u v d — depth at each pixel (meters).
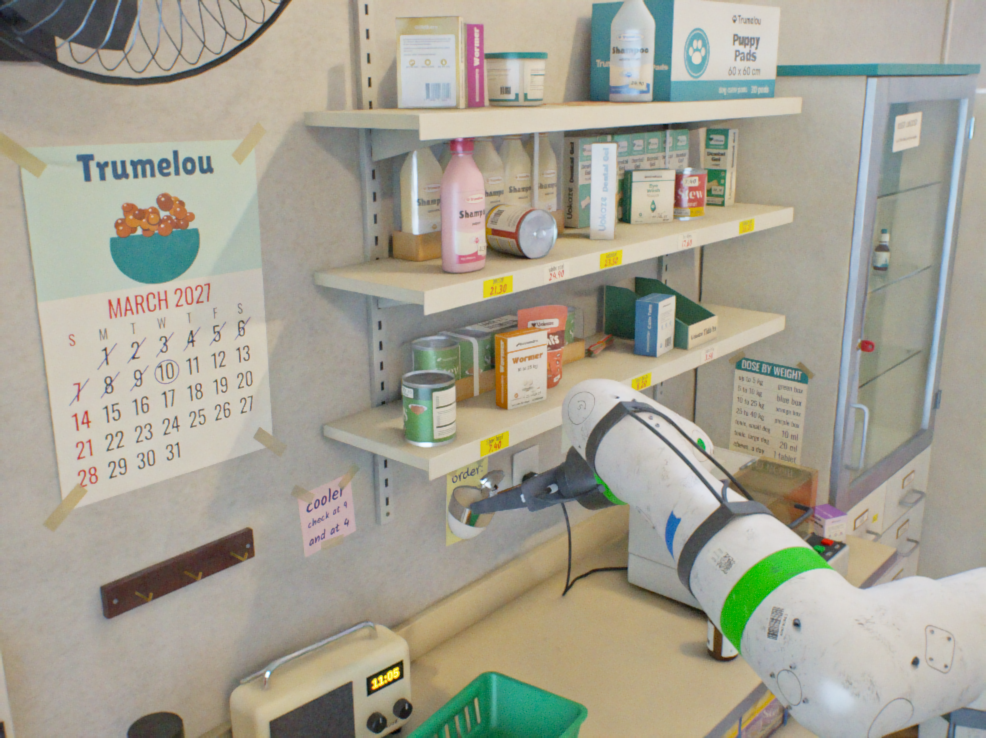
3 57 1.022
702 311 1.888
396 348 1.540
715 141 1.996
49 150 1.079
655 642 1.707
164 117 1.177
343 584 1.543
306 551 1.469
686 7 1.635
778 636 0.895
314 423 1.439
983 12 3.418
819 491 2.143
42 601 1.168
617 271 1.975
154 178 1.178
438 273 1.348
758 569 0.940
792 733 2.114
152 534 1.265
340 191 1.400
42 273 1.096
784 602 0.906
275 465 1.398
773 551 0.950
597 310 1.945
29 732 1.185
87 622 1.217
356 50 1.371
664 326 1.763
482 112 1.254
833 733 0.858
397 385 1.556
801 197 2.028
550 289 1.816
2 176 1.049
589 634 1.733
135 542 1.248
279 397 1.382
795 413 2.140
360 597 1.577
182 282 1.231
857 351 2.063
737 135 2.002
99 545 1.211
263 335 1.339
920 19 2.983
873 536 2.364
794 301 2.086
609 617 1.787
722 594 0.957
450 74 1.318
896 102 1.982
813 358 2.086
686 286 2.196
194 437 1.284
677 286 2.166
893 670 0.851
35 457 1.130
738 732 1.963
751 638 0.921
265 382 1.355
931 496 2.685
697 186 1.826
